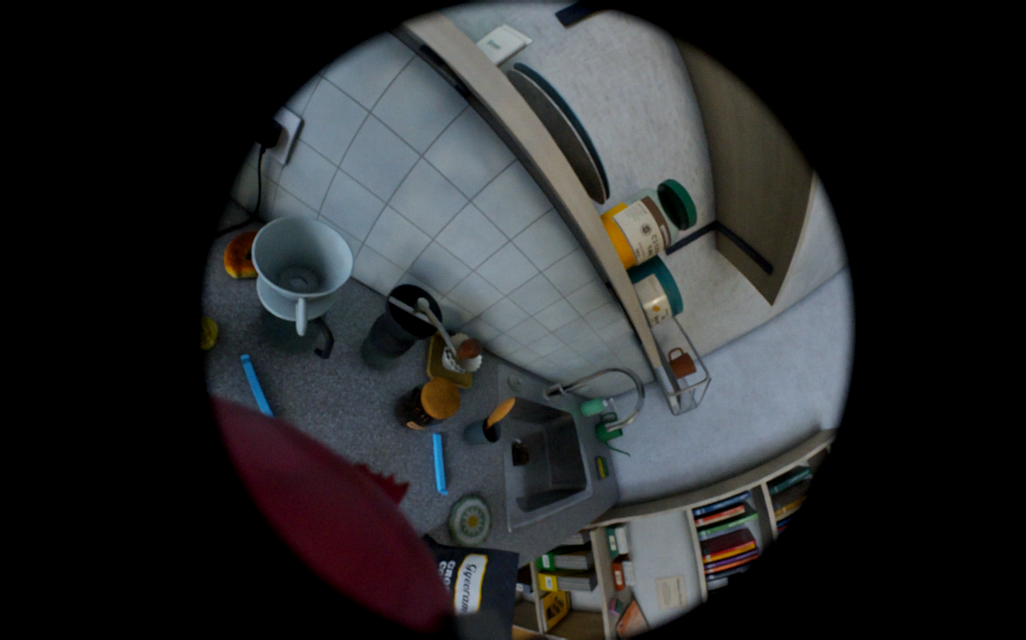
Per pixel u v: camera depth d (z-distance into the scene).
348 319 0.334
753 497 0.516
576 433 0.872
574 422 0.903
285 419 0.184
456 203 0.301
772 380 0.693
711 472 0.717
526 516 0.431
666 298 0.290
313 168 0.198
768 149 0.131
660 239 0.224
